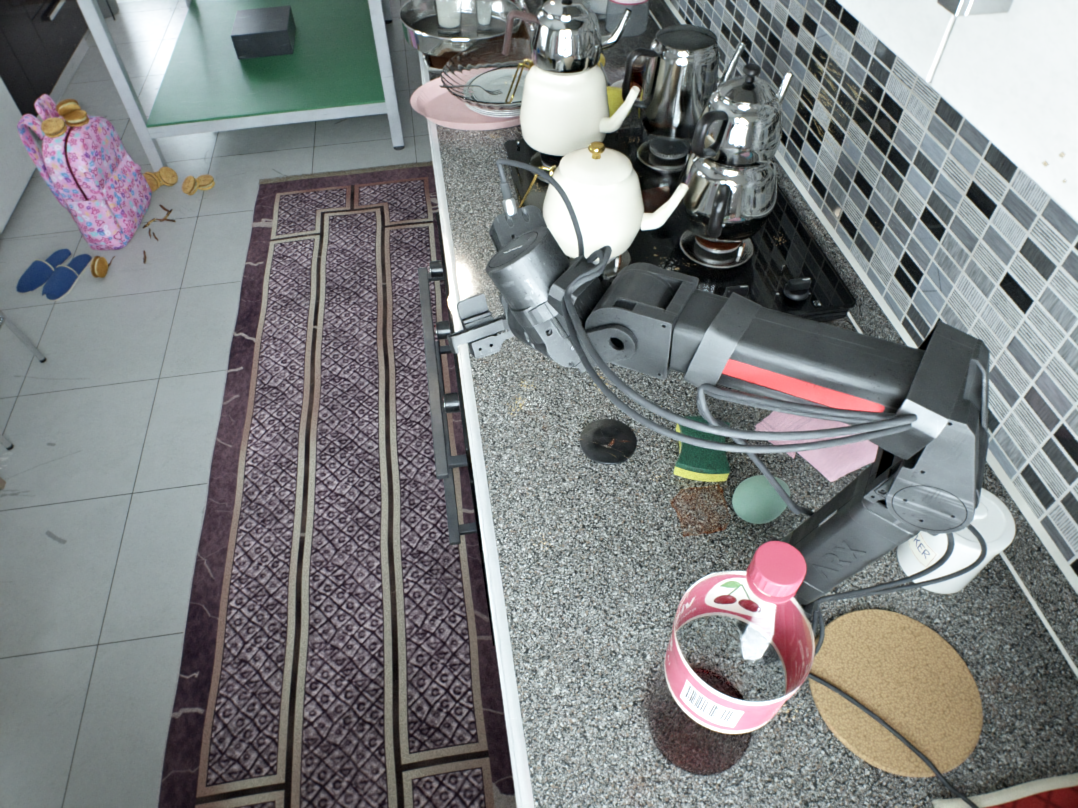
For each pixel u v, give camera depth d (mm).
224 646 1757
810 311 1119
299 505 2014
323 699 1670
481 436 1022
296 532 1959
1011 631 821
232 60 3310
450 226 1341
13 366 2400
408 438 2158
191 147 3274
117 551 1939
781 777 730
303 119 3035
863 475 599
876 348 505
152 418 2239
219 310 2554
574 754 750
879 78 1035
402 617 1795
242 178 3097
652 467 981
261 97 3070
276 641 1762
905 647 805
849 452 963
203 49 3396
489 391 1076
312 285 2620
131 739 1625
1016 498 871
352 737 1614
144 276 2687
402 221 2857
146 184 2917
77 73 3800
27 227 2910
